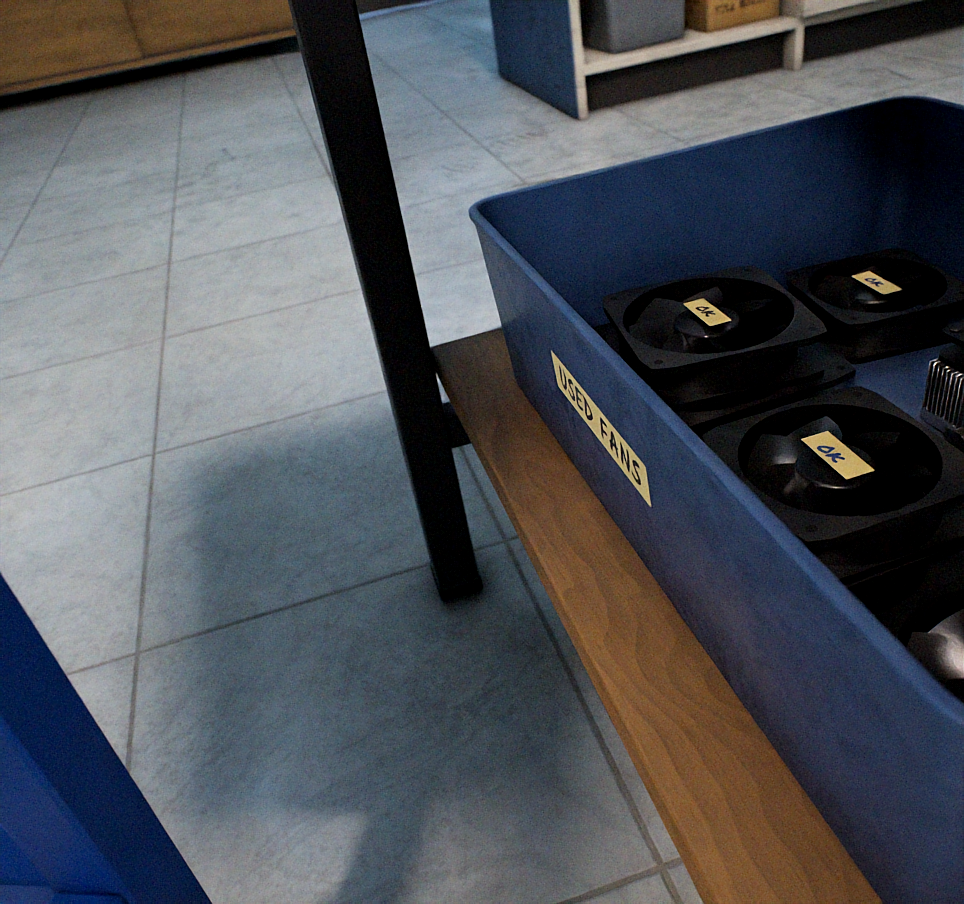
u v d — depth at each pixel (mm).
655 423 288
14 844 305
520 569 684
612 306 468
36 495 879
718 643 307
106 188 1848
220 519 798
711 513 266
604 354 312
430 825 513
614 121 1703
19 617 244
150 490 856
